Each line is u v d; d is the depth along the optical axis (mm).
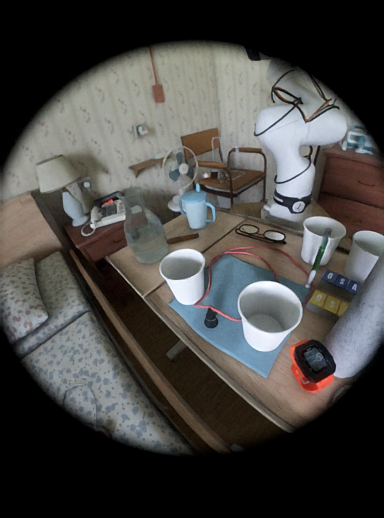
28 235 921
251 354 272
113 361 502
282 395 223
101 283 1495
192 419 408
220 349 286
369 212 896
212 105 1595
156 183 1524
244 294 269
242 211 785
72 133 976
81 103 934
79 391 434
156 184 1528
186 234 564
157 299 386
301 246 447
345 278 326
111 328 1182
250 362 263
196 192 537
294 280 371
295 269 393
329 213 1076
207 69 1395
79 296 727
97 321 667
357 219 966
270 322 299
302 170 476
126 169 1304
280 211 583
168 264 361
